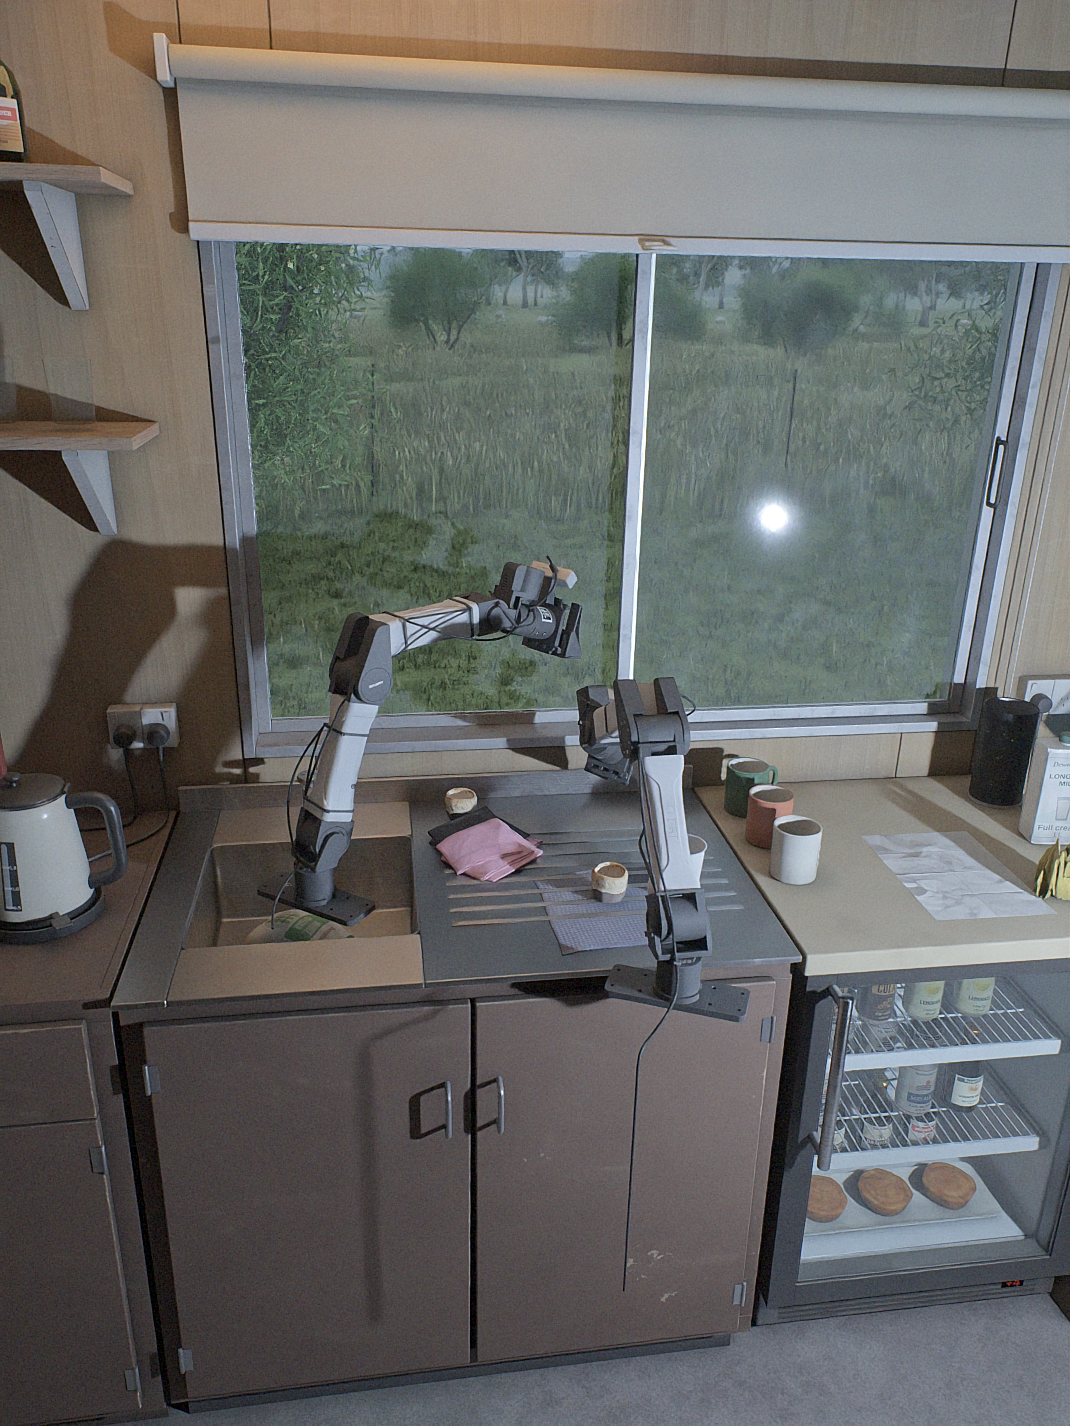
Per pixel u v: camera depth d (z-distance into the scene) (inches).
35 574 74.22
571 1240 70.41
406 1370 72.35
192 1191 64.54
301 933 72.15
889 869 75.24
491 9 66.34
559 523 373.79
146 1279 67.36
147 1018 60.80
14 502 72.37
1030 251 75.23
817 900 71.11
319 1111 63.84
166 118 65.87
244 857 77.37
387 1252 68.46
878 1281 78.83
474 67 65.33
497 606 70.64
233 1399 74.92
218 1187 64.72
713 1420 75.04
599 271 1598.51
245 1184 64.93
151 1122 63.31
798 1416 75.45
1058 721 90.58
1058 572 85.64
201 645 77.64
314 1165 65.19
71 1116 61.43
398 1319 70.61
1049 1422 75.57
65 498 72.75
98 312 69.06
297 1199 65.92
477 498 382.73
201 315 69.99
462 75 65.29
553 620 75.54
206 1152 63.69
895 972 68.98
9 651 75.81
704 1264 72.93
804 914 69.44
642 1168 69.12
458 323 1407.71
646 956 64.60
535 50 67.46
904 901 71.23
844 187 72.23
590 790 85.78
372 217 68.69
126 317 69.40
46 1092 60.63
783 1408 75.96
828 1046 70.54
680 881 59.39
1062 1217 79.22
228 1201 65.20
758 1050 67.09
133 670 77.57
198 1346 68.89
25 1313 65.90
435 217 69.22
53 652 76.28
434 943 65.46
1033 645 87.65
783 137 70.58
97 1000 59.93
